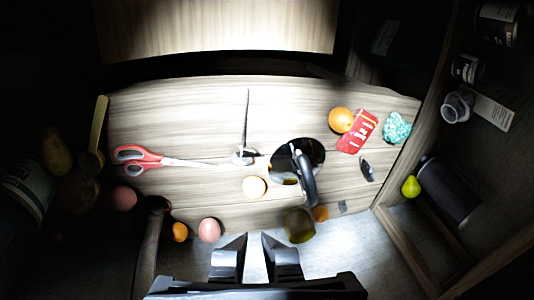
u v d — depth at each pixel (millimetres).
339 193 549
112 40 256
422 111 429
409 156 514
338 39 1029
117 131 296
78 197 283
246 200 478
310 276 481
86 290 341
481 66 279
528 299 214
